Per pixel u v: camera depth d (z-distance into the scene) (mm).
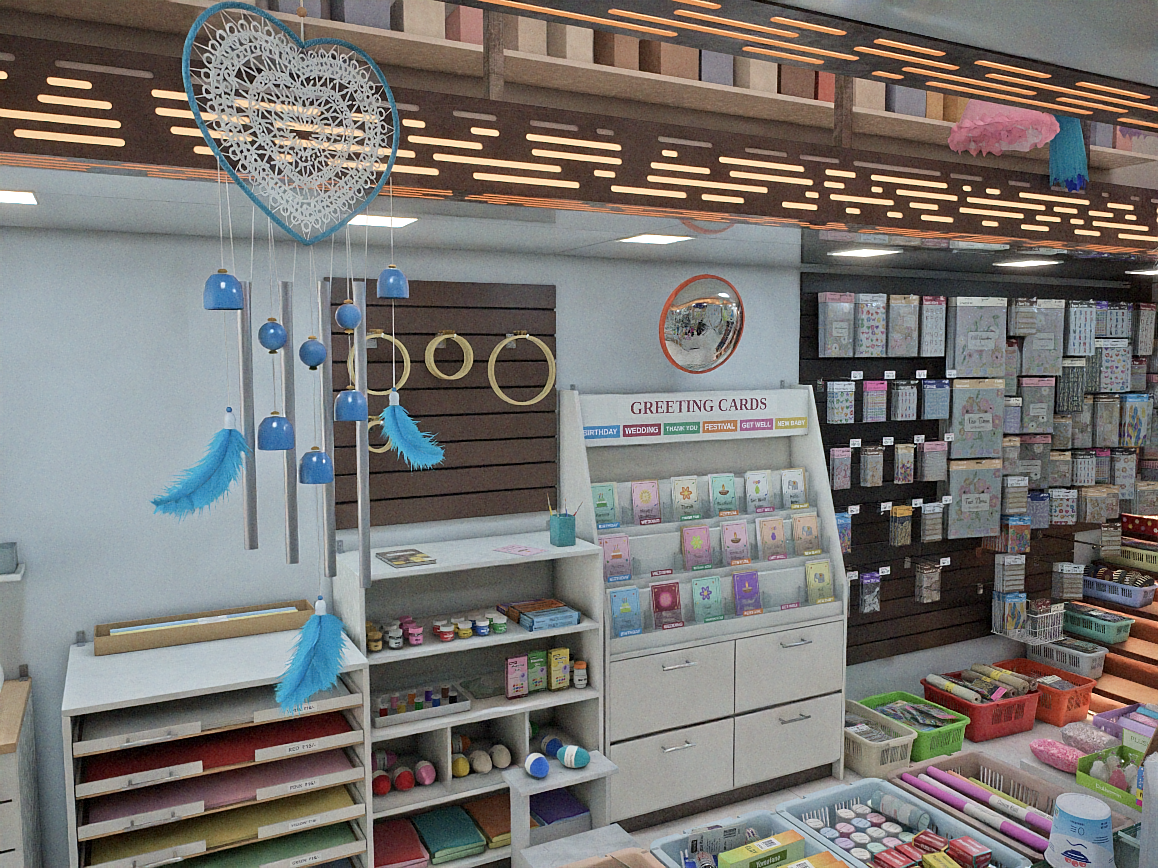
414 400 3327
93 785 2404
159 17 2750
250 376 748
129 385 2909
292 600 3199
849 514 4154
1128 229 3320
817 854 1706
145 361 2925
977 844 1794
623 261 3704
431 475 3380
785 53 1176
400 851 3149
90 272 2834
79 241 2814
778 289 4082
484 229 2842
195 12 2711
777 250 3443
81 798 2394
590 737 3423
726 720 3655
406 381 3308
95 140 1796
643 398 3648
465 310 3391
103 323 2861
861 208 2721
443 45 3006
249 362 747
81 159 1795
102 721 2561
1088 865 1682
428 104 2093
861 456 4211
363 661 2720
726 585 3687
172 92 1852
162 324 2939
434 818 3373
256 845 2775
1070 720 4552
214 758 2586
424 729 3040
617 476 3758
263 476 3121
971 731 4356
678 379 3873
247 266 3044
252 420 752
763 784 3838
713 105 3741
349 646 2861
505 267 3470
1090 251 3475
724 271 3938
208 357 3010
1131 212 3321
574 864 1785
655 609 3513
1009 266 4105
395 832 3272
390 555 3129
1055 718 4531
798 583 3863
